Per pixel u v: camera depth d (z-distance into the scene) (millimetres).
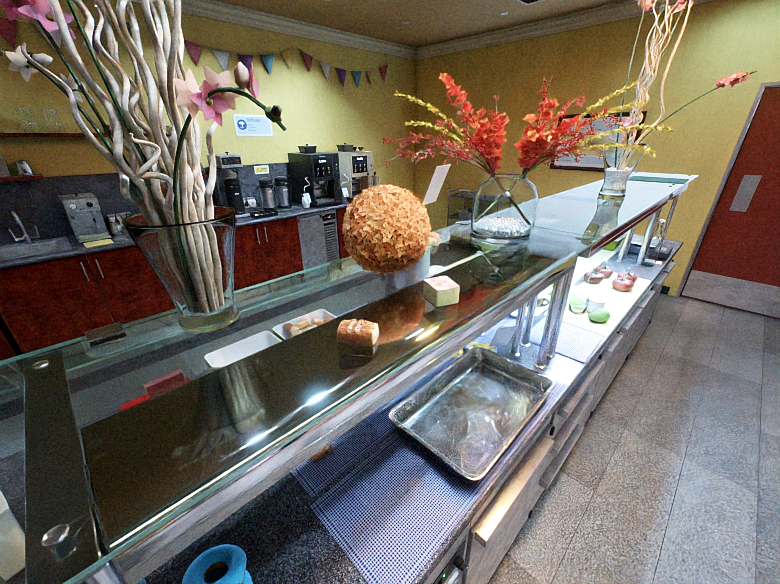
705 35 3169
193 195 551
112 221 3204
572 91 4019
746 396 2460
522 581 1457
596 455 2015
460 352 1428
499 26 4167
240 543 775
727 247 3532
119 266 2942
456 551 951
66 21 443
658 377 2646
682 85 3367
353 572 722
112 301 2982
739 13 2998
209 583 562
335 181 4281
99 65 433
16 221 2681
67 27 401
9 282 2517
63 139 2940
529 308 1403
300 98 4254
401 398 1186
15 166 2800
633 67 3579
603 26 3651
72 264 2727
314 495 872
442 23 4029
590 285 2044
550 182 4495
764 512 1723
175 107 428
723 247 3553
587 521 1678
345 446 1007
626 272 2076
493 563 1316
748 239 3409
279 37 3883
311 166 4007
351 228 784
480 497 867
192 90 370
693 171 3496
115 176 3236
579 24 3779
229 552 609
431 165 5761
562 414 1339
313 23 4004
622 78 3667
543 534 1624
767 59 2966
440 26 4142
